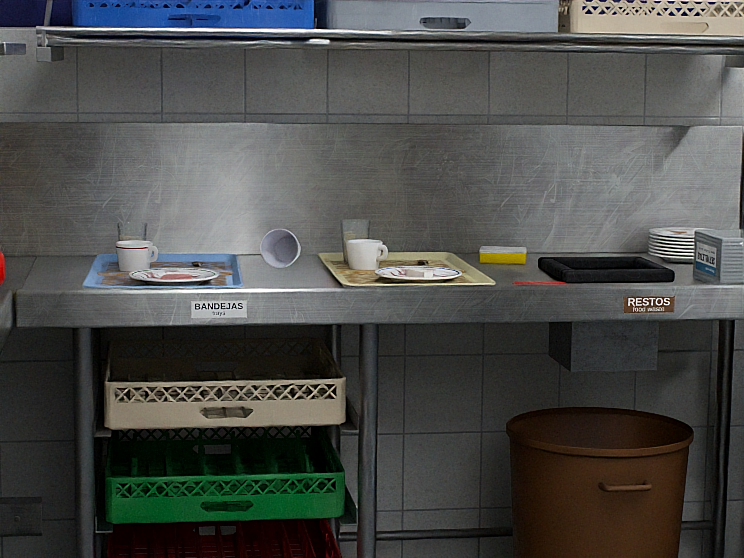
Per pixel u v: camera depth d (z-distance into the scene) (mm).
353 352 4060
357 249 3663
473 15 3432
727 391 4109
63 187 3869
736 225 4119
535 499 3611
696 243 3602
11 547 4007
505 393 4131
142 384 3321
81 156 3864
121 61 3881
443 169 3992
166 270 3512
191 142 3897
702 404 4210
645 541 3572
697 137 4072
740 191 4108
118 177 3884
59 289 3187
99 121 3893
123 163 3881
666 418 3829
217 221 3932
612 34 3457
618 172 4056
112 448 3792
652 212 4082
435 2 3416
